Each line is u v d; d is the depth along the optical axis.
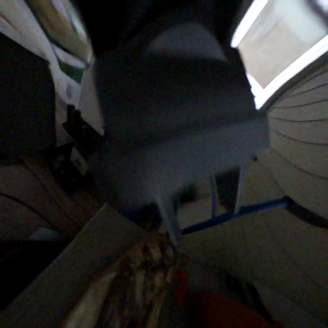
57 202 0.625
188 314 0.132
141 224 0.965
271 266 0.199
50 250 0.367
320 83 0.407
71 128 1.173
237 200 0.070
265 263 0.207
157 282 0.086
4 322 0.083
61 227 0.536
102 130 1.398
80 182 0.783
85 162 0.865
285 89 0.534
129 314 0.064
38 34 0.955
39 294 0.088
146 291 0.077
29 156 0.640
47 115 0.575
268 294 0.186
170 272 0.108
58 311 0.088
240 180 0.063
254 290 0.199
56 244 0.427
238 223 0.395
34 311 0.086
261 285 0.195
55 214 0.560
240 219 0.401
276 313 0.177
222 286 0.190
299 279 0.178
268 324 0.104
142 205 1.118
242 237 0.329
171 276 0.110
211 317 0.116
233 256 0.293
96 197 0.885
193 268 0.199
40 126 0.570
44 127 0.606
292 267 0.185
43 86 0.460
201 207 0.717
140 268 0.095
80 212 0.715
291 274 0.183
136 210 1.031
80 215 0.699
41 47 1.028
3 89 0.407
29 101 0.457
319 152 0.255
